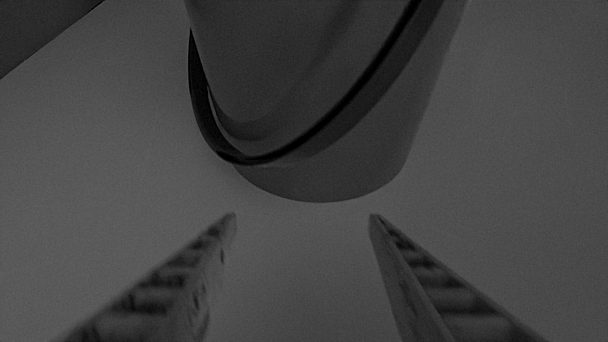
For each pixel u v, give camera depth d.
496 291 0.263
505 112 0.432
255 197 0.331
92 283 0.267
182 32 0.602
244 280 0.270
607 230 0.303
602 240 0.295
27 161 0.366
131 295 0.079
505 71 0.507
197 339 0.084
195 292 0.084
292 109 0.244
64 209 0.320
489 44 0.572
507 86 0.476
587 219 0.312
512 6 0.702
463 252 0.288
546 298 0.258
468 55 0.542
